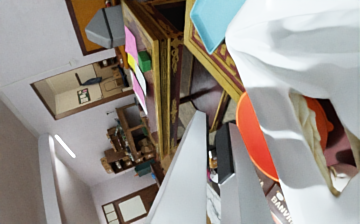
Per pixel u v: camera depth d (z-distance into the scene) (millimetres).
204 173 74
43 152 3770
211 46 336
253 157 265
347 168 165
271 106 83
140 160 6389
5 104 2964
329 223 76
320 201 78
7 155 2557
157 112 1024
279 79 84
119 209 6684
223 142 98
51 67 3069
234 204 72
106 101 4340
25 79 2937
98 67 6721
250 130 276
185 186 67
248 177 81
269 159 258
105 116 4652
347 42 77
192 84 1687
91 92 6771
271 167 247
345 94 82
